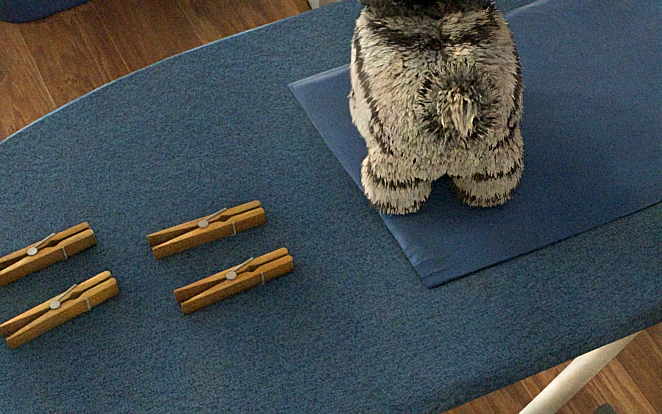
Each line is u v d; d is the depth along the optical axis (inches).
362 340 26.47
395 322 26.73
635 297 27.01
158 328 26.74
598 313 26.78
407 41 26.42
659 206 28.53
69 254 27.89
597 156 29.38
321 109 30.42
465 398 26.08
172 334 26.64
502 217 28.32
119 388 25.85
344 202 28.76
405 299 27.09
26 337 26.46
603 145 29.59
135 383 25.92
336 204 28.73
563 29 32.00
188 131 30.19
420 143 26.24
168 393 25.76
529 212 28.39
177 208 28.74
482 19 26.68
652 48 31.53
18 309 27.11
